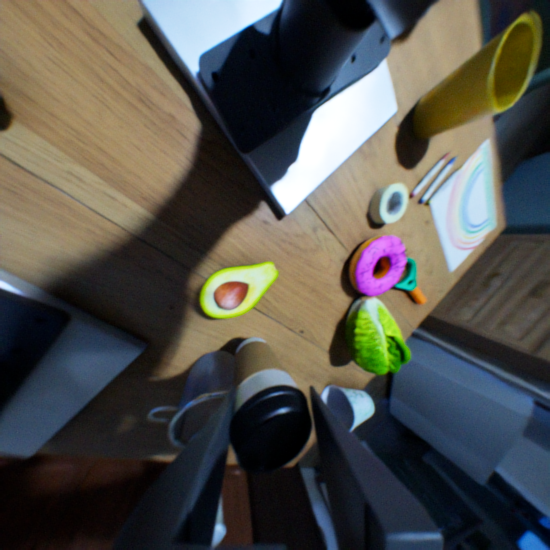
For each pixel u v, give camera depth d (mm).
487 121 259
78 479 725
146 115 142
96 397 207
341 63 123
